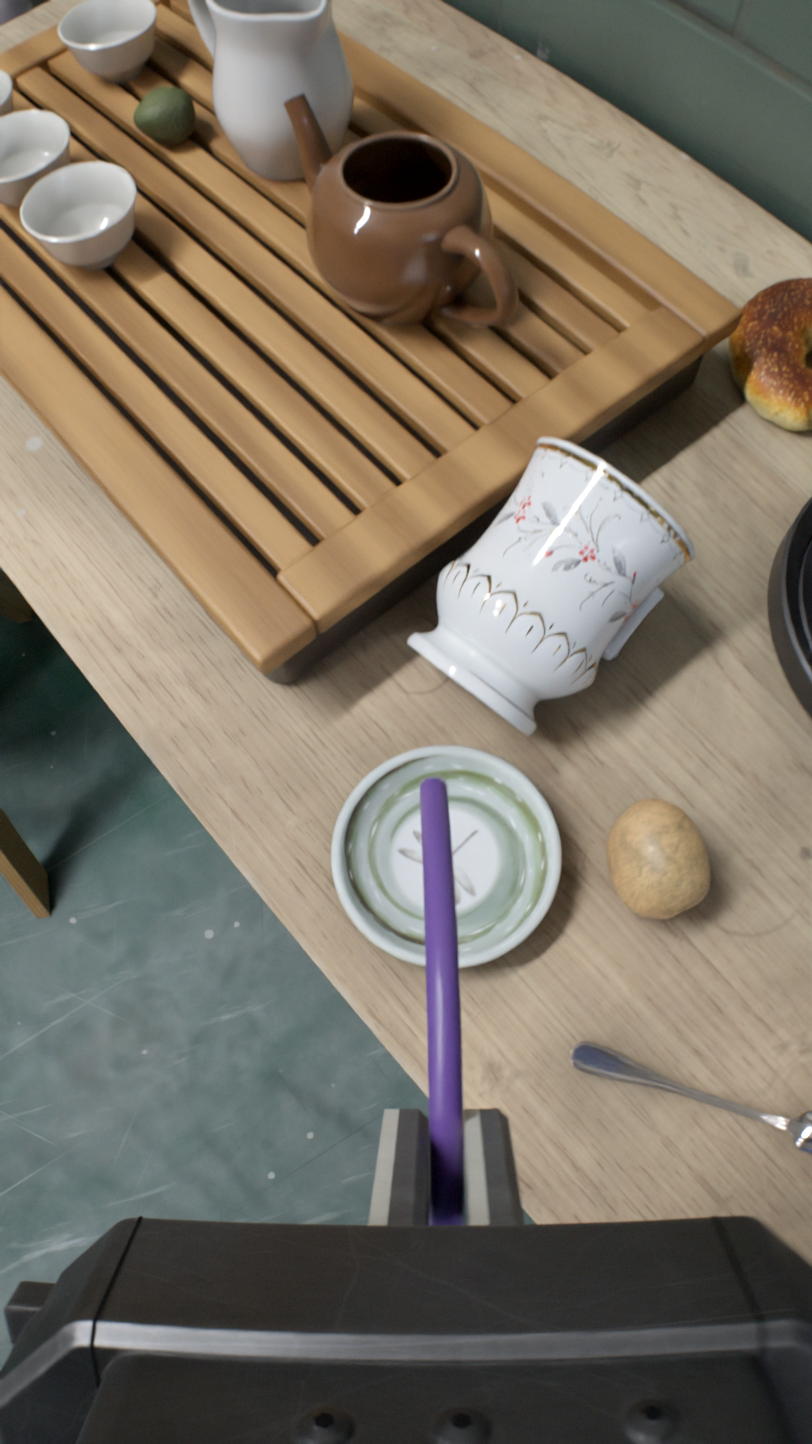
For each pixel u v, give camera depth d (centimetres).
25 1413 11.0
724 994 39.7
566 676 38.1
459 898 40.6
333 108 44.4
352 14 61.8
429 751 41.1
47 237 43.0
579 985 40.1
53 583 47.0
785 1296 10.8
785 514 47.1
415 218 38.3
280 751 43.8
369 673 44.9
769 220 54.0
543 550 37.0
